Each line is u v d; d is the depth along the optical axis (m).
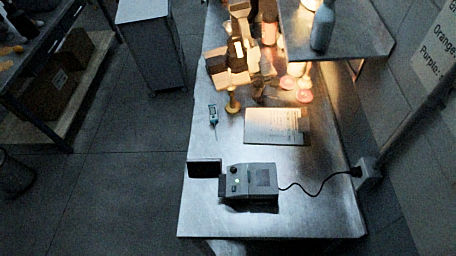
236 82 1.429
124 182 2.134
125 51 3.246
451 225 0.508
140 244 1.826
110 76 2.977
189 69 2.922
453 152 0.497
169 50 2.274
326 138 1.173
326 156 1.118
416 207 0.615
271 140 1.188
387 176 0.741
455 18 0.481
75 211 2.021
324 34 0.695
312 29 0.731
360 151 0.919
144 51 2.244
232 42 1.392
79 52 2.717
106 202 2.042
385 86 0.737
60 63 2.426
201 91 1.430
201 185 1.091
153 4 2.128
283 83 1.373
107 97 2.770
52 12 2.239
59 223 1.974
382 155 0.717
